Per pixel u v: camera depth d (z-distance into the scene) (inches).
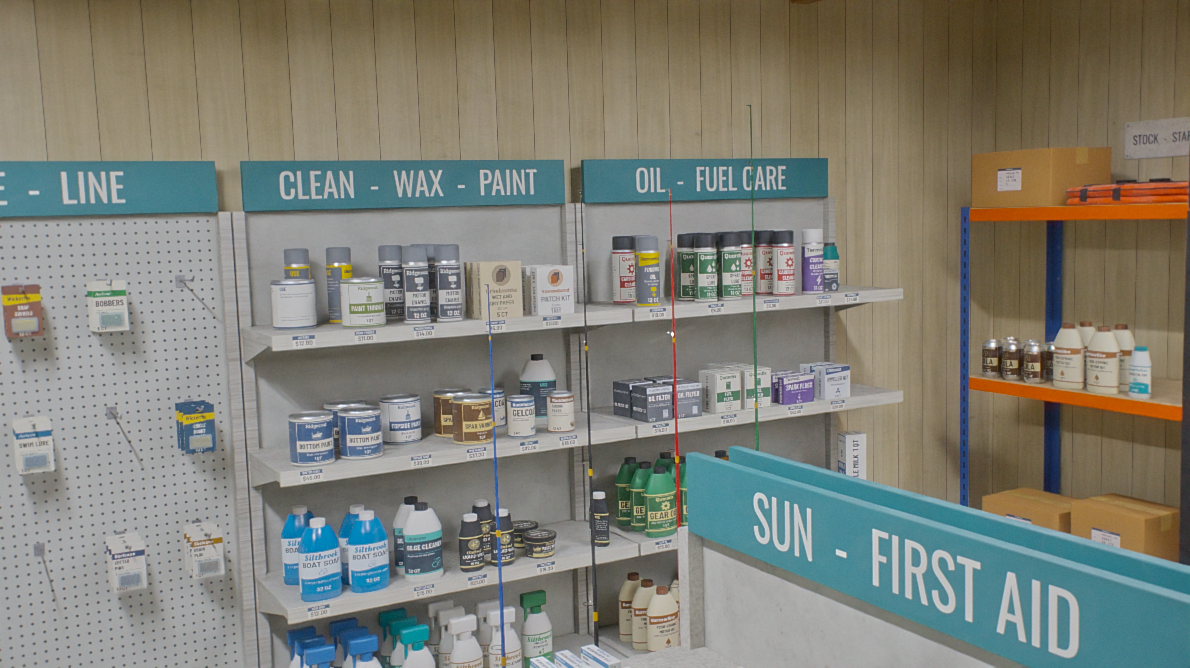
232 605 125.53
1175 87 149.51
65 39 114.71
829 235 159.04
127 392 118.73
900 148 167.09
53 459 111.35
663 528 135.51
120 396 118.44
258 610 125.73
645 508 135.34
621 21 143.86
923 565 57.96
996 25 173.04
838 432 153.83
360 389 130.36
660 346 148.86
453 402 123.79
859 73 162.40
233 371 122.41
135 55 117.80
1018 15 169.51
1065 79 163.46
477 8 134.74
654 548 134.16
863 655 64.20
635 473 138.08
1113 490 161.95
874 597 61.25
